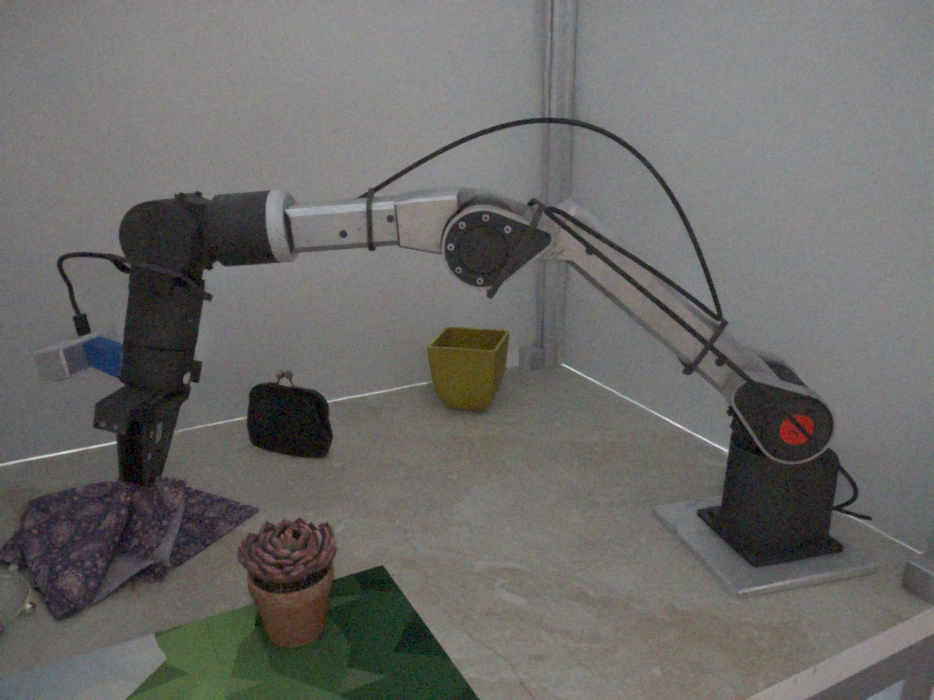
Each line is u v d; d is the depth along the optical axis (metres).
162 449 0.675
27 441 0.841
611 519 0.724
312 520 0.725
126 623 0.587
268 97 0.855
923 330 0.635
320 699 0.513
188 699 0.513
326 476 0.806
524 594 0.618
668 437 0.891
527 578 0.638
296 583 0.553
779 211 0.744
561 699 0.512
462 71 0.953
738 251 0.797
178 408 0.692
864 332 0.683
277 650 0.557
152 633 0.576
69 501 0.733
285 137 0.876
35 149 0.766
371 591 0.622
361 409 0.973
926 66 0.600
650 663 0.543
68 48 0.755
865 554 0.652
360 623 0.585
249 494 0.772
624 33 0.899
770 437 0.604
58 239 0.799
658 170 0.884
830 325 0.713
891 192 0.641
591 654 0.552
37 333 0.815
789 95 0.714
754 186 0.766
